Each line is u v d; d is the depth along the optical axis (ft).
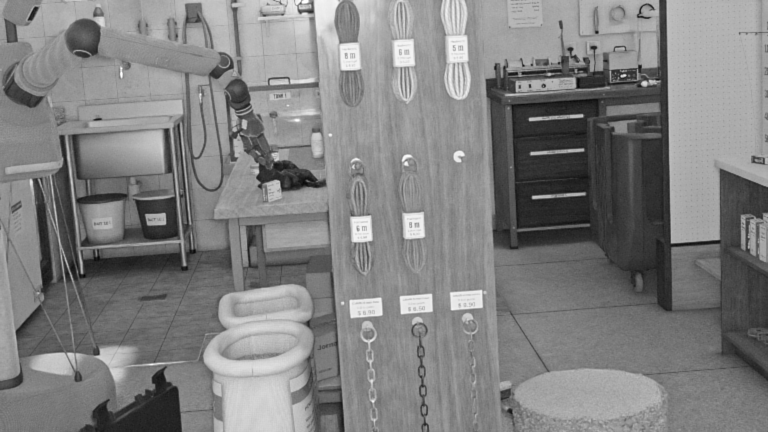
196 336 17.931
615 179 18.391
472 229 9.007
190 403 14.924
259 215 12.576
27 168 13.655
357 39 8.512
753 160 14.516
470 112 8.843
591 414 10.685
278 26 23.543
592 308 18.128
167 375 16.137
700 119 17.209
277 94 22.003
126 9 23.299
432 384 9.213
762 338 14.943
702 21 16.950
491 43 23.911
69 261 23.399
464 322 8.961
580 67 23.109
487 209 8.986
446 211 8.969
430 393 9.225
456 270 9.058
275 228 12.875
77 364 14.863
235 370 9.936
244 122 12.359
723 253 15.239
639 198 18.221
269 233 12.881
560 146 22.304
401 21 8.463
